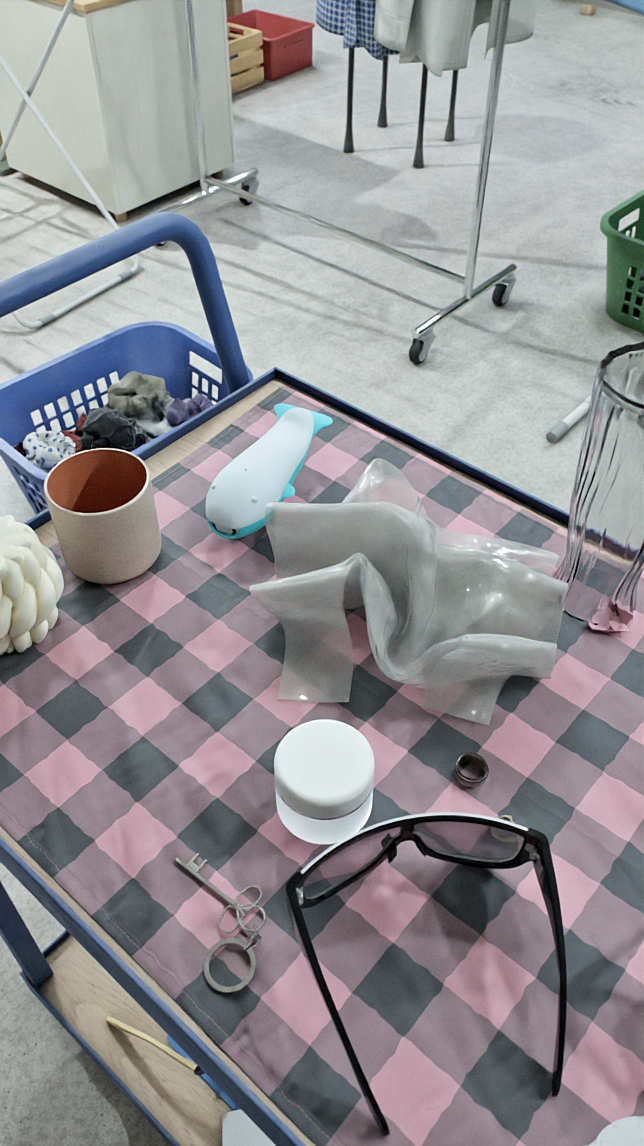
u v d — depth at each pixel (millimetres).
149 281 2669
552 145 3373
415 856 563
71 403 1973
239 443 847
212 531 765
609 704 642
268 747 617
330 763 548
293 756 551
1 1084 1198
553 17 4481
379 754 614
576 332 2478
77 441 1891
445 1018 497
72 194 2982
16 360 2381
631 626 691
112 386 1944
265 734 625
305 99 3699
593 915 537
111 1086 1196
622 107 3641
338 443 848
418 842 536
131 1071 1049
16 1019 1254
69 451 1816
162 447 842
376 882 551
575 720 633
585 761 610
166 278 2681
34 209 2998
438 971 515
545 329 2488
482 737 623
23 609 633
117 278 2645
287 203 3031
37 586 641
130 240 784
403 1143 456
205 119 2962
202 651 675
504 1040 490
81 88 2655
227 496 727
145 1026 1083
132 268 2684
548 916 537
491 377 2329
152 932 530
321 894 537
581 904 542
